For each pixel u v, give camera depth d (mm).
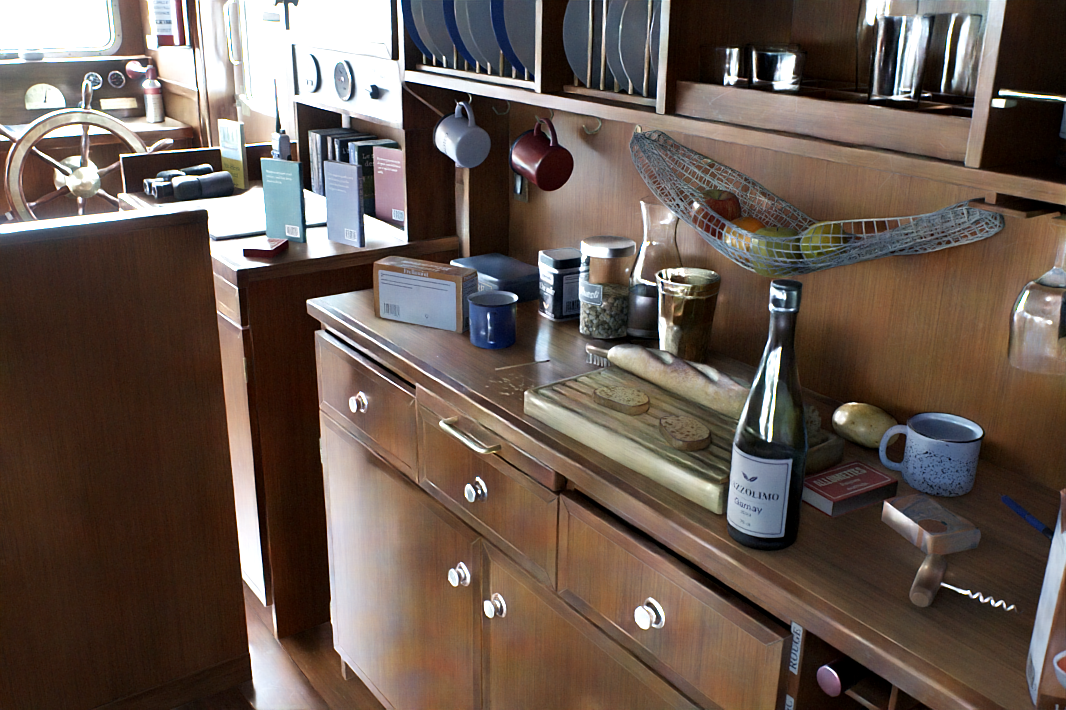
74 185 3561
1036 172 1043
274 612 2427
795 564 1138
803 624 1076
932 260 1391
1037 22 1038
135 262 1909
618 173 1886
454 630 1772
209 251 1983
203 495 2123
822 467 1347
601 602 1388
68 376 1899
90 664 2088
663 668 1301
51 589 1996
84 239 1846
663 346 1649
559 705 1531
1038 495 1296
